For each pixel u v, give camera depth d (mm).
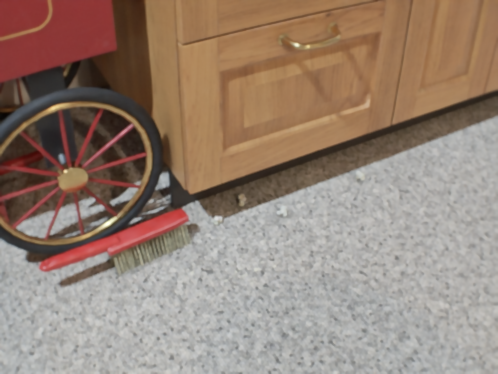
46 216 1219
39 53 919
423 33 1152
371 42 1111
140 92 1181
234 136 1082
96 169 1062
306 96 1104
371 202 1258
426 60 1215
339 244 1170
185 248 1160
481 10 1208
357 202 1258
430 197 1271
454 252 1155
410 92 1238
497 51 1304
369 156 1369
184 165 1085
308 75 1076
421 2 1100
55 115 1031
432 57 1215
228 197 1266
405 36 1140
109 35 962
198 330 1022
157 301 1066
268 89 1050
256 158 1135
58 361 968
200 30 912
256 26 965
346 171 1330
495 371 955
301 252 1155
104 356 979
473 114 1503
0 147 937
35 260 1130
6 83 1421
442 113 1492
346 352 990
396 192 1281
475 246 1166
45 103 928
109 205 1245
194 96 982
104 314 1042
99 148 1383
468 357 977
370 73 1158
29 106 922
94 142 1400
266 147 1131
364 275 1113
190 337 1011
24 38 892
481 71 1318
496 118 1493
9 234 1043
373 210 1240
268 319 1040
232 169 1122
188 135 1024
